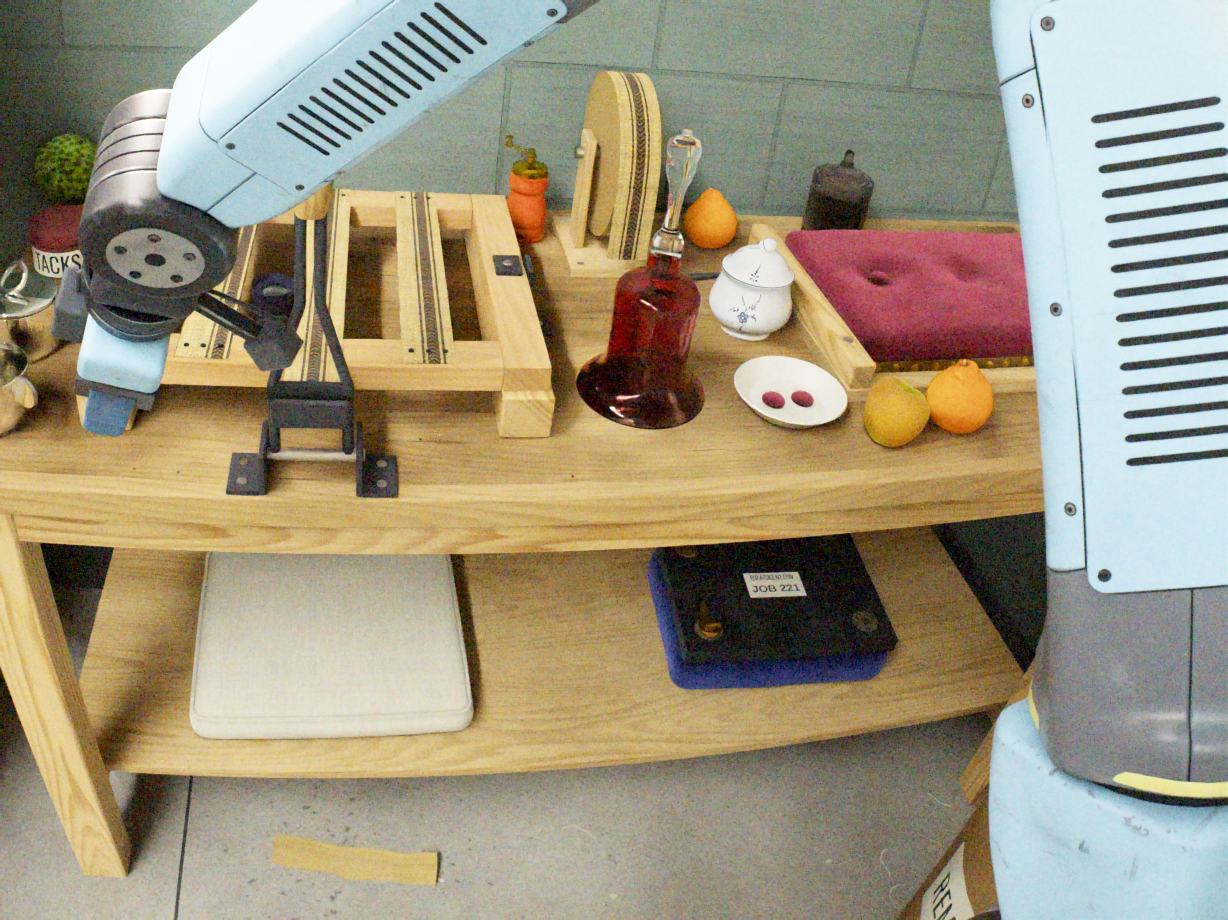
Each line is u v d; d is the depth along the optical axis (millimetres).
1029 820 272
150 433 869
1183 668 234
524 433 923
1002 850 282
